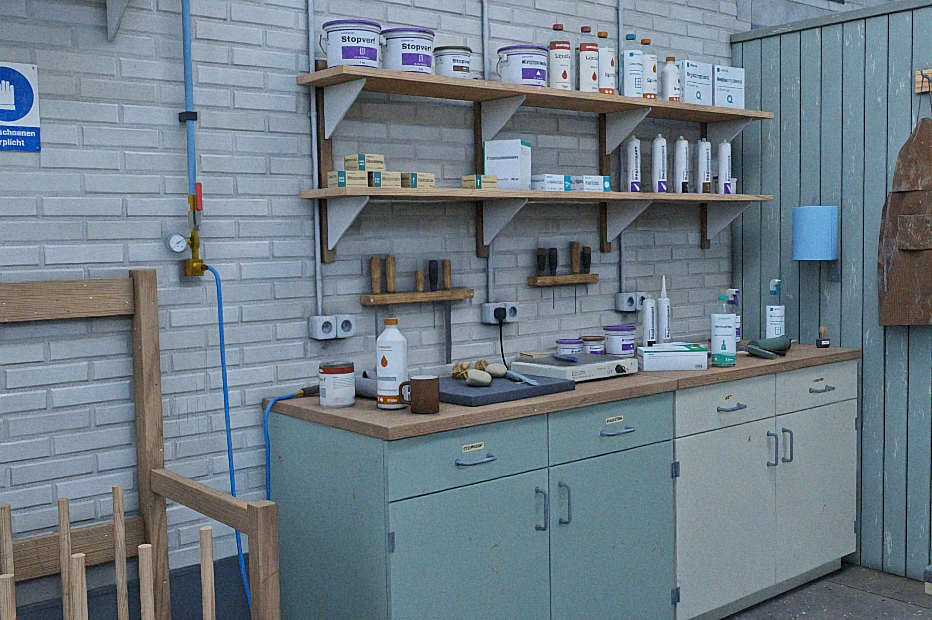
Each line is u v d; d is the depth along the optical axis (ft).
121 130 8.898
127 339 9.022
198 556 9.544
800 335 13.924
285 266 10.005
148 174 9.083
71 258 8.667
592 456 9.905
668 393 10.614
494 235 11.404
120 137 8.898
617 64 12.977
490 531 9.080
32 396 8.512
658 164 12.609
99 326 8.848
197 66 9.331
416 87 10.226
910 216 12.306
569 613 9.789
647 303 12.880
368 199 9.653
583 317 12.778
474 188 10.621
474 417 8.835
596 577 10.016
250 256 9.758
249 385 9.820
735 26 14.547
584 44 11.658
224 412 9.662
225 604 9.742
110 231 8.875
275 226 9.921
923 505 12.728
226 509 7.786
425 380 8.779
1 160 8.278
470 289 11.352
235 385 9.715
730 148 13.491
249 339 9.791
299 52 10.016
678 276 13.976
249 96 9.676
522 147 11.009
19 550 8.353
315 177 10.115
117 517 8.454
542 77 11.127
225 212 9.568
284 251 9.991
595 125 12.765
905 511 12.922
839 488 12.907
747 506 11.622
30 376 8.493
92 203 8.762
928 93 12.360
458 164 11.378
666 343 12.287
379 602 8.530
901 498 12.943
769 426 11.838
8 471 8.423
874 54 12.857
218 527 9.664
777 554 12.062
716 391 11.149
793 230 13.128
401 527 8.435
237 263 9.683
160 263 9.191
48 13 8.461
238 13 9.568
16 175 8.359
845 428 12.938
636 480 10.343
